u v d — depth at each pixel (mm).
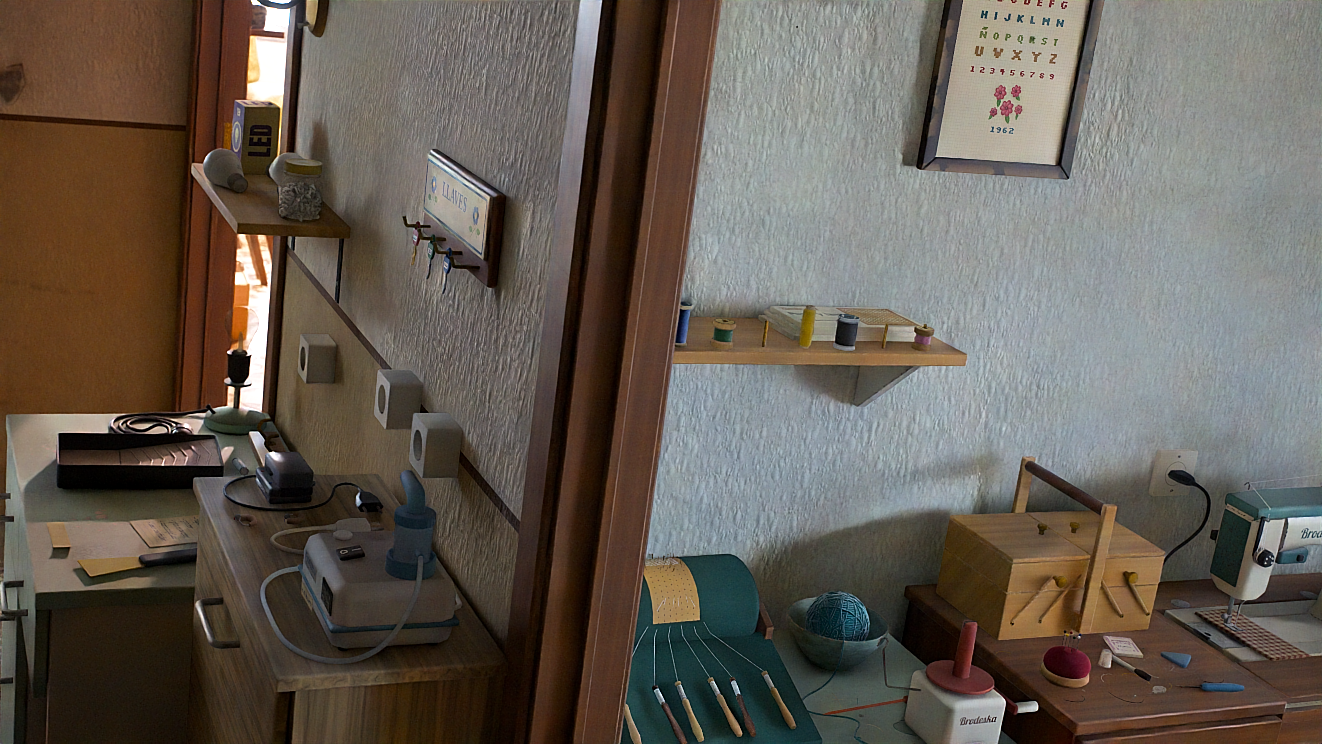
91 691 2314
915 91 2373
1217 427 2799
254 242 6842
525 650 1795
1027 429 2639
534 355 1814
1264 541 2557
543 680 1800
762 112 2288
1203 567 2886
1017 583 2430
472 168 2016
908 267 2458
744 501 2468
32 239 3979
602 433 1738
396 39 2331
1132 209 2590
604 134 1638
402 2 2304
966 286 2510
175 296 4154
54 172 3953
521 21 1859
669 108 1657
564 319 1695
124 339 4136
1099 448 2710
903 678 2424
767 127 2297
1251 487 2873
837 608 2397
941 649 2534
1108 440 2713
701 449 2412
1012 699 2372
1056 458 2681
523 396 1845
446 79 2115
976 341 2548
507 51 1902
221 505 2164
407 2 2281
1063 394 2647
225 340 4099
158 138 4023
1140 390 2708
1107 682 2358
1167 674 2412
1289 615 2754
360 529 2122
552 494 1746
